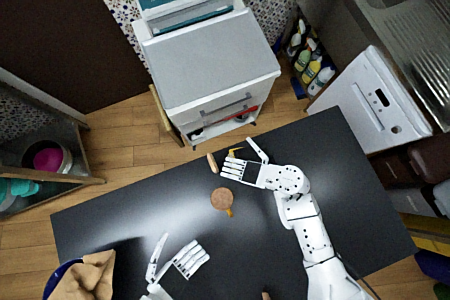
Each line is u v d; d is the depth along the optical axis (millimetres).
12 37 995
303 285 793
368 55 960
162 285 512
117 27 1161
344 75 1134
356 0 945
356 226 840
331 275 460
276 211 852
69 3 960
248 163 668
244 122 1661
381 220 845
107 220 842
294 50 1500
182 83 962
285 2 1367
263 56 994
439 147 1177
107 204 856
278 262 810
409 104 889
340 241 827
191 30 1023
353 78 1084
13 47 1038
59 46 1128
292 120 1762
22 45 1046
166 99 944
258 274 800
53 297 682
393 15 940
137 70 1528
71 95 1494
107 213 848
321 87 1474
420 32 919
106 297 666
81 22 1059
